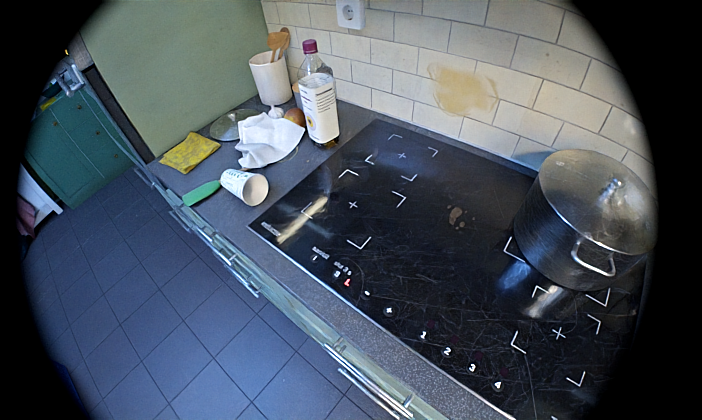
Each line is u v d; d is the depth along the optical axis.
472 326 0.458
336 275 0.542
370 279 0.532
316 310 0.511
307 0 0.770
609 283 0.438
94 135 2.037
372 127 0.835
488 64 0.586
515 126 0.639
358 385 0.833
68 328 1.479
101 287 1.649
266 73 0.891
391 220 0.613
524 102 0.588
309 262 0.568
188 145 0.878
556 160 0.476
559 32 0.449
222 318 1.461
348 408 1.150
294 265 0.575
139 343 1.404
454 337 0.450
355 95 0.914
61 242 1.940
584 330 0.424
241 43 0.911
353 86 0.893
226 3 0.801
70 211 2.157
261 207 0.686
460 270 0.524
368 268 0.546
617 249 0.358
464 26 0.563
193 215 1.054
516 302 0.472
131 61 0.685
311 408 1.163
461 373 0.415
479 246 0.551
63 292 1.647
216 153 0.847
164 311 1.513
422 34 0.637
